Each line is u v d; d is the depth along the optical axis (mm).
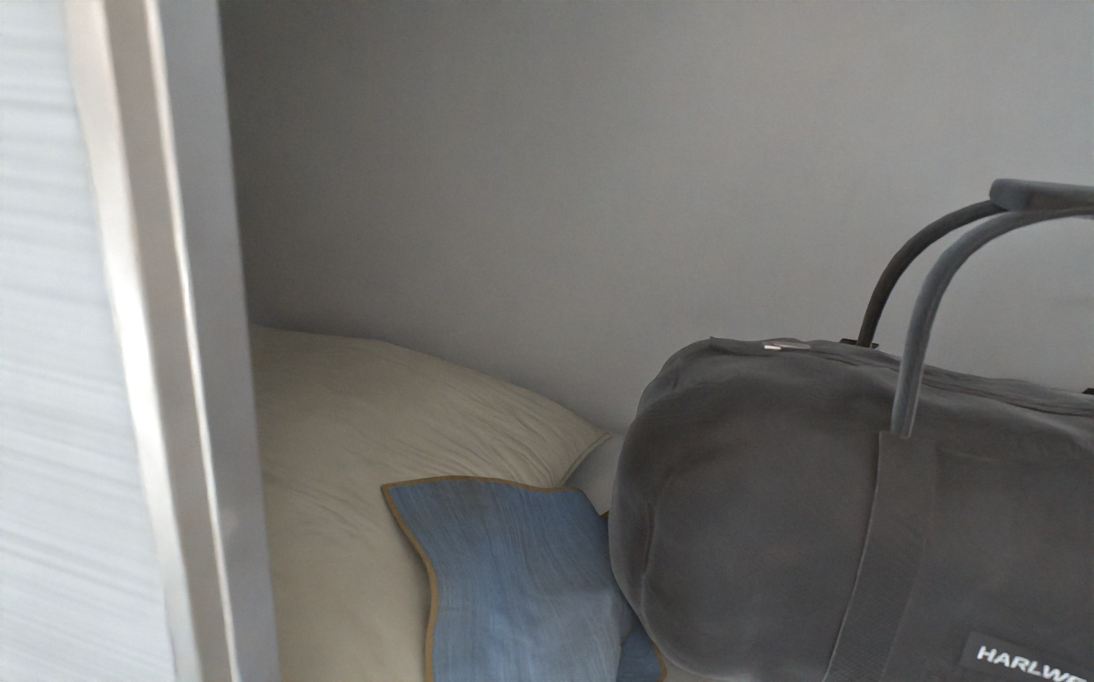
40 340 240
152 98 200
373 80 778
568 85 713
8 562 295
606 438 751
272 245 899
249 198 886
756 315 733
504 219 786
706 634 408
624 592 465
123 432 243
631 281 764
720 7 646
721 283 733
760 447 375
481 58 732
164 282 217
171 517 241
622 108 704
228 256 216
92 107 191
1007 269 646
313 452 510
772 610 388
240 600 254
